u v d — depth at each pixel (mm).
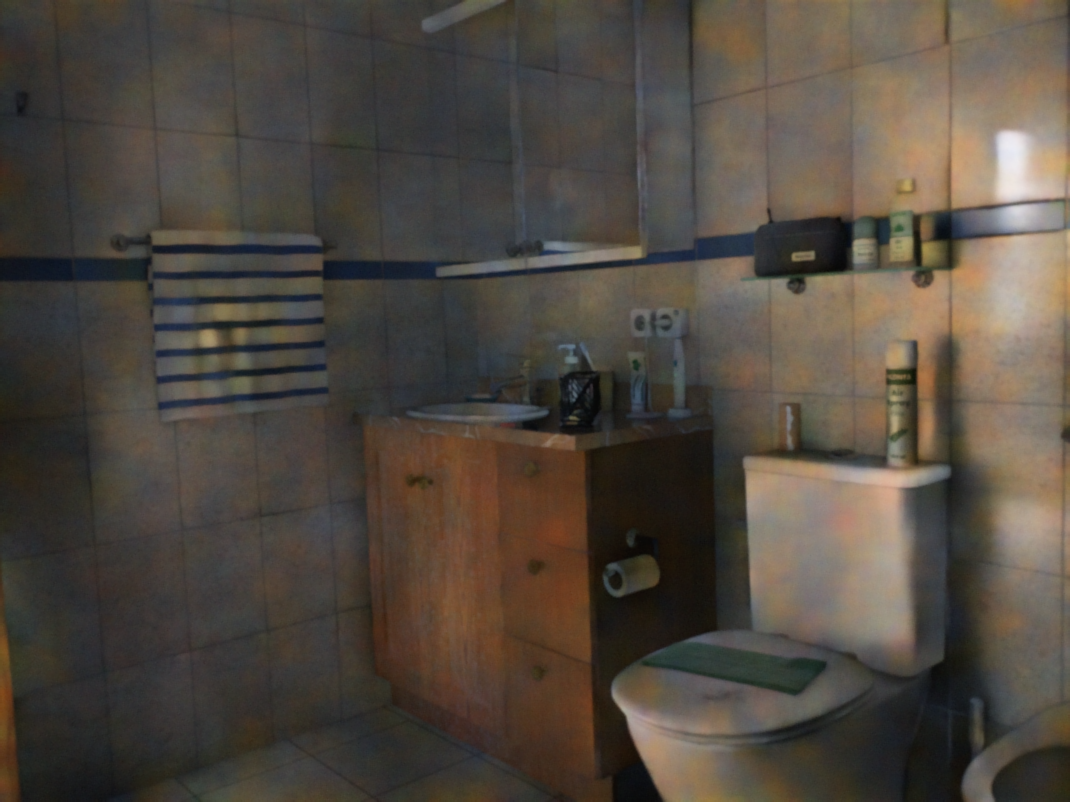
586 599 2032
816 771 1591
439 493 2418
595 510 2026
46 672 2171
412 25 2732
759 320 2146
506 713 2277
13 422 2107
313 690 2612
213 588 2417
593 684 2046
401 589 2589
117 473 2255
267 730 2528
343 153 2606
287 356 2437
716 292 2230
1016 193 1709
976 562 1820
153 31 2268
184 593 2370
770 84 2074
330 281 2596
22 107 2072
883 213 1902
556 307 2649
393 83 2699
